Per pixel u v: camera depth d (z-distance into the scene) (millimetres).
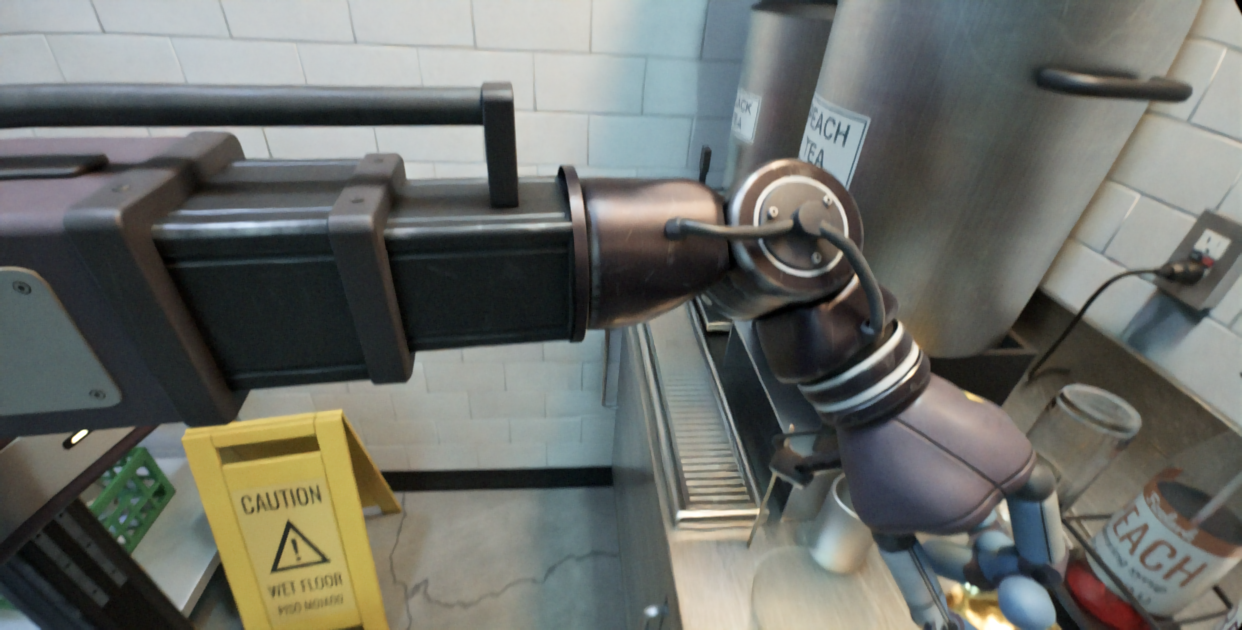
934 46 364
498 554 1439
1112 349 770
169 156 197
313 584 1132
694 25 910
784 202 229
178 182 188
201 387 196
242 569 1081
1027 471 225
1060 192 390
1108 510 624
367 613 1190
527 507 1567
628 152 1034
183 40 869
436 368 1320
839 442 273
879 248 446
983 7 339
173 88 177
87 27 848
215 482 1011
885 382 237
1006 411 761
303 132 968
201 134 221
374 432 1438
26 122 172
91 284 168
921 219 417
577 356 1329
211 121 182
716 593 519
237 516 1044
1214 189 673
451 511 1542
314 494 1069
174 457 1441
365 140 984
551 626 1290
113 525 1125
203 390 197
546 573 1401
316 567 1121
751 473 618
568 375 1365
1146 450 709
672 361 786
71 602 603
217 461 1000
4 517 299
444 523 1509
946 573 283
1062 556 239
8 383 181
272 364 208
